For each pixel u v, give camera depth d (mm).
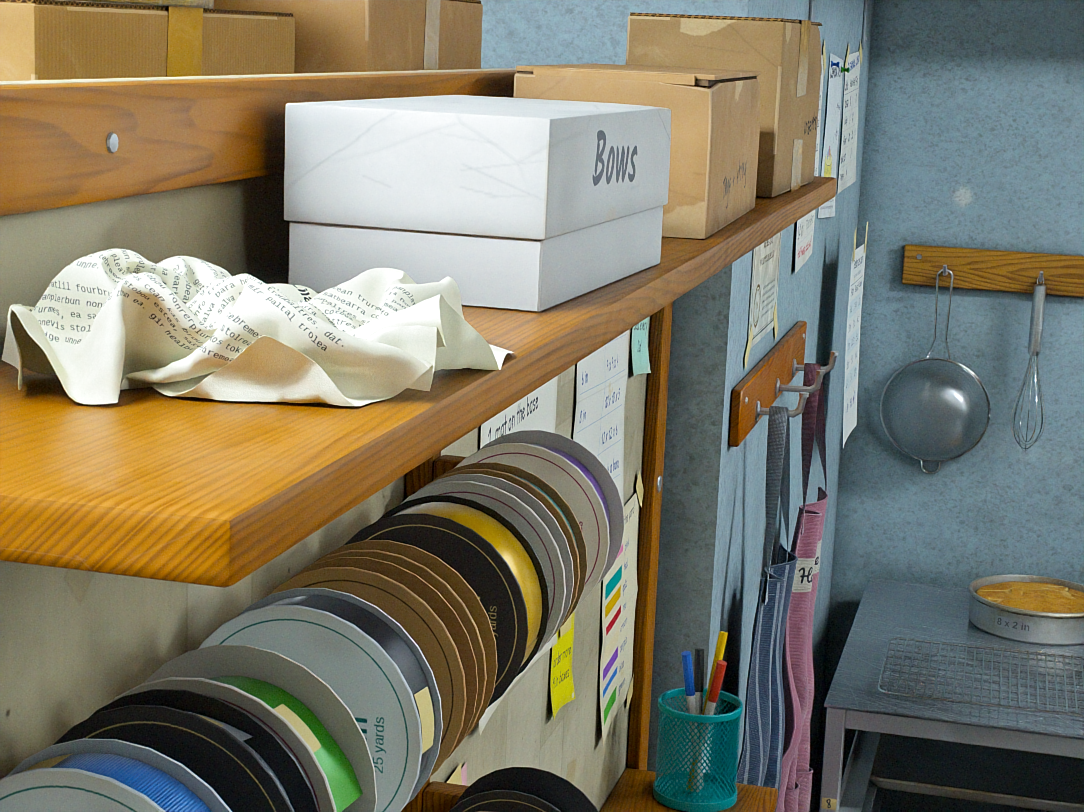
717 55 1507
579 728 1720
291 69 1293
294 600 773
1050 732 2536
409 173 851
